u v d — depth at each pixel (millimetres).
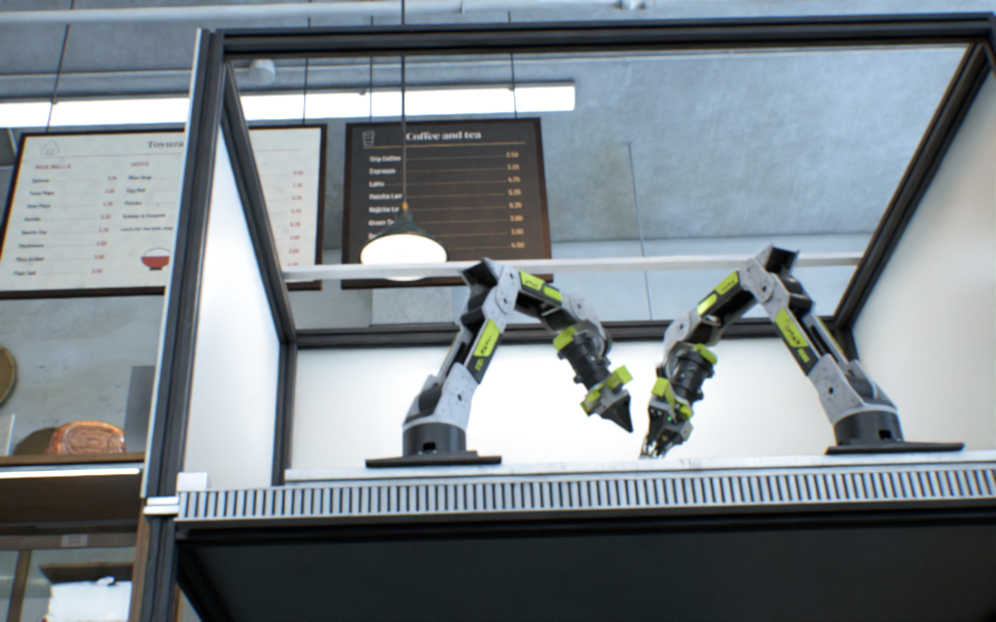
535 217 3885
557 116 5220
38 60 4832
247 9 4197
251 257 2523
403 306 5453
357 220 3886
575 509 1559
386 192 3945
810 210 5875
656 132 5332
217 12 4196
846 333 2919
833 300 5848
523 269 2729
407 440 1713
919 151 2381
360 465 2775
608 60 4903
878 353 2747
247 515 1555
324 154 4033
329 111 5005
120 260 3814
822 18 2066
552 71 4976
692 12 4712
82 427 3078
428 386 1823
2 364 5688
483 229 3862
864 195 5782
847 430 1722
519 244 3829
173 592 1567
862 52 4908
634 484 1581
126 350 5746
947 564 1858
